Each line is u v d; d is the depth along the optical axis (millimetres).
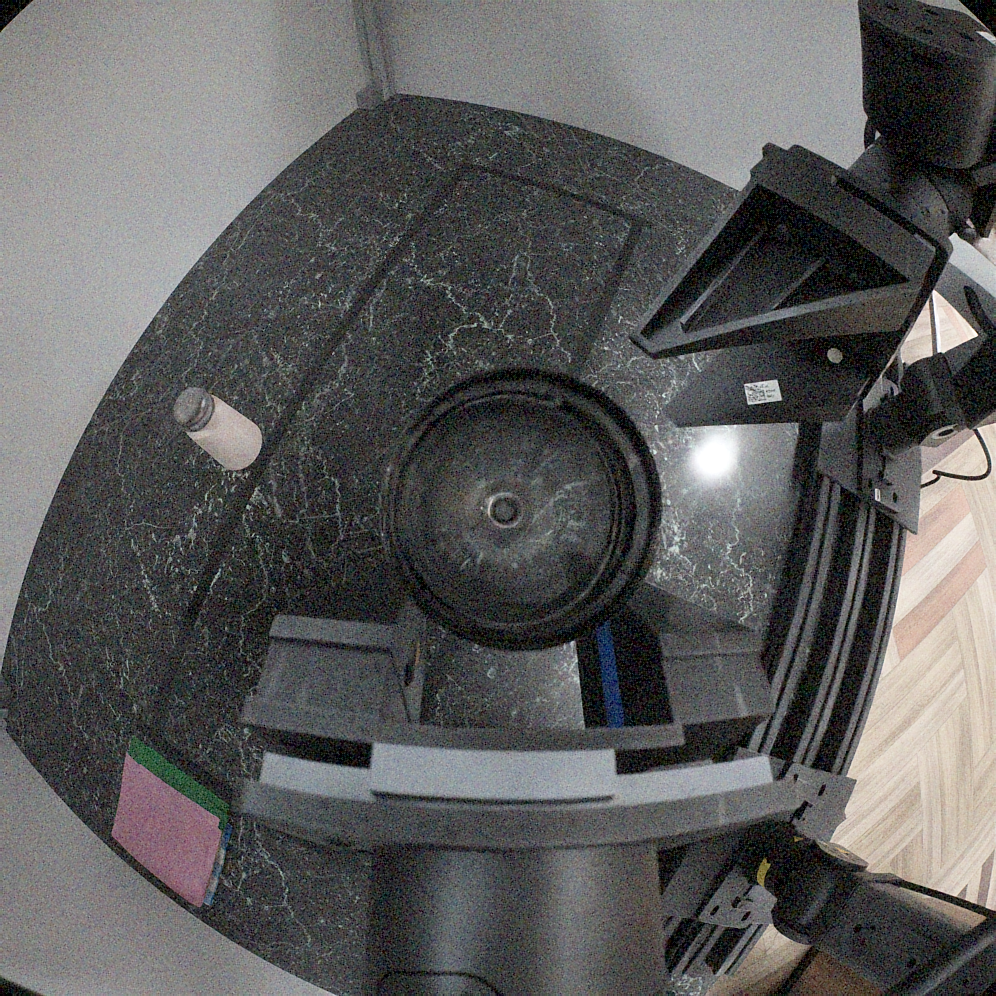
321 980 299
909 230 91
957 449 1479
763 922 295
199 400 339
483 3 404
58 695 363
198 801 343
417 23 461
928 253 79
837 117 355
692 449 455
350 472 440
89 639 384
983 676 1210
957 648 1248
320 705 73
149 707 372
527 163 563
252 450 424
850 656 403
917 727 1173
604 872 59
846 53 253
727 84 407
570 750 68
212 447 378
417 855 63
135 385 462
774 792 61
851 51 246
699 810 60
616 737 70
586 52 450
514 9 405
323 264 505
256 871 335
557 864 58
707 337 127
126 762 348
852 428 431
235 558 416
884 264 88
